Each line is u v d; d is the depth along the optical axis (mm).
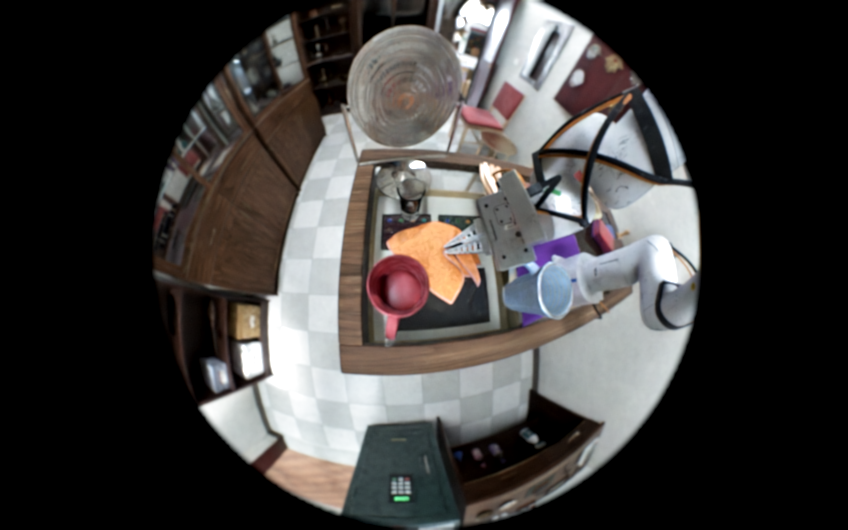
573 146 119
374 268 196
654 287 84
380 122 213
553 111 731
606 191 100
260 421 466
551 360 894
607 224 450
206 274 345
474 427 864
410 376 980
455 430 847
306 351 915
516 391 997
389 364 241
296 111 878
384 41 79
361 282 280
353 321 256
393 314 187
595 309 320
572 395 589
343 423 759
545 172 176
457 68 129
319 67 1112
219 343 405
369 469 340
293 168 1096
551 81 603
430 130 257
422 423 845
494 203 228
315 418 722
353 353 238
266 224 862
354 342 245
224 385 284
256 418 447
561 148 130
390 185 337
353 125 1712
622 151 63
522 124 1119
